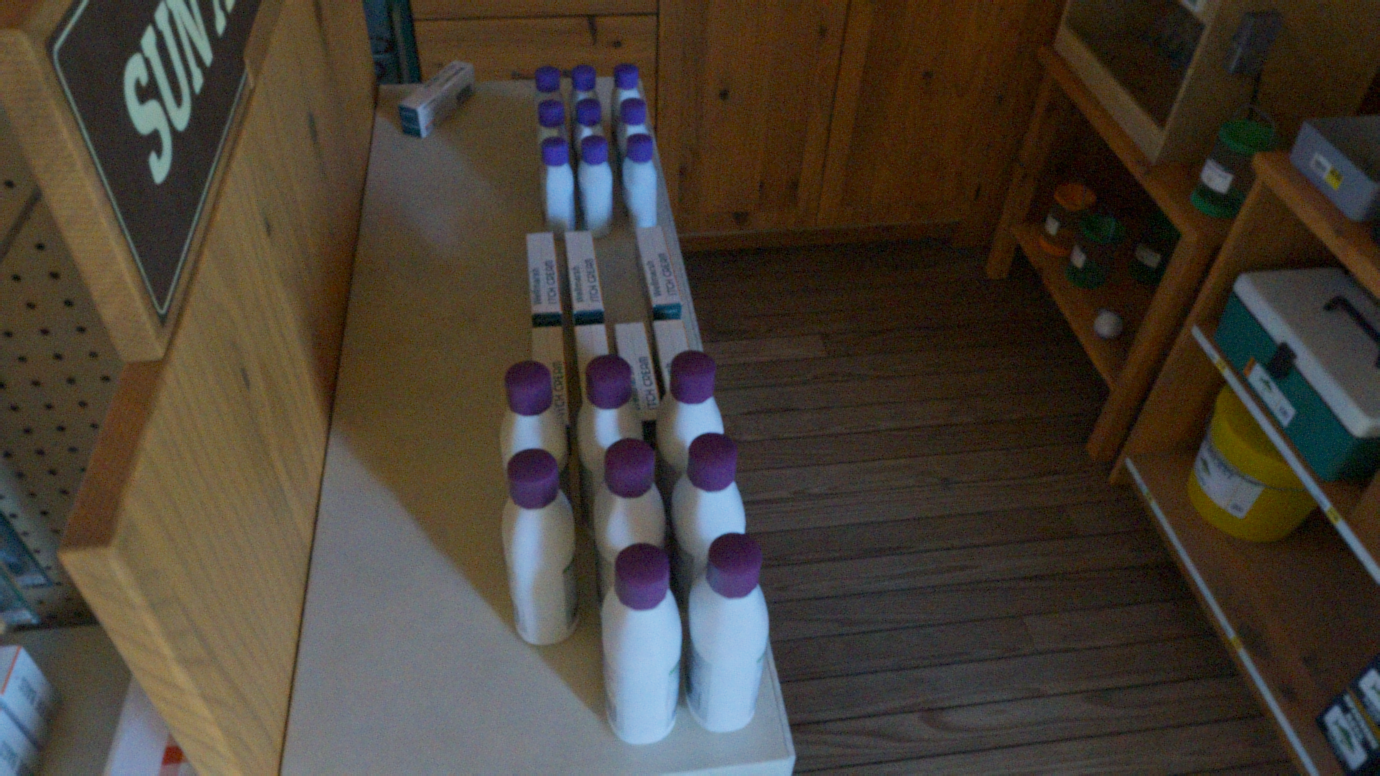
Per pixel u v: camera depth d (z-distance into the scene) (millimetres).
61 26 370
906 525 2097
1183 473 2091
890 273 2699
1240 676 1872
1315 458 1606
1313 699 1732
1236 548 1957
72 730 909
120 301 421
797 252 2751
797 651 1879
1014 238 2604
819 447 2244
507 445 612
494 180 982
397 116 1061
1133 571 2033
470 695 597
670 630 520
